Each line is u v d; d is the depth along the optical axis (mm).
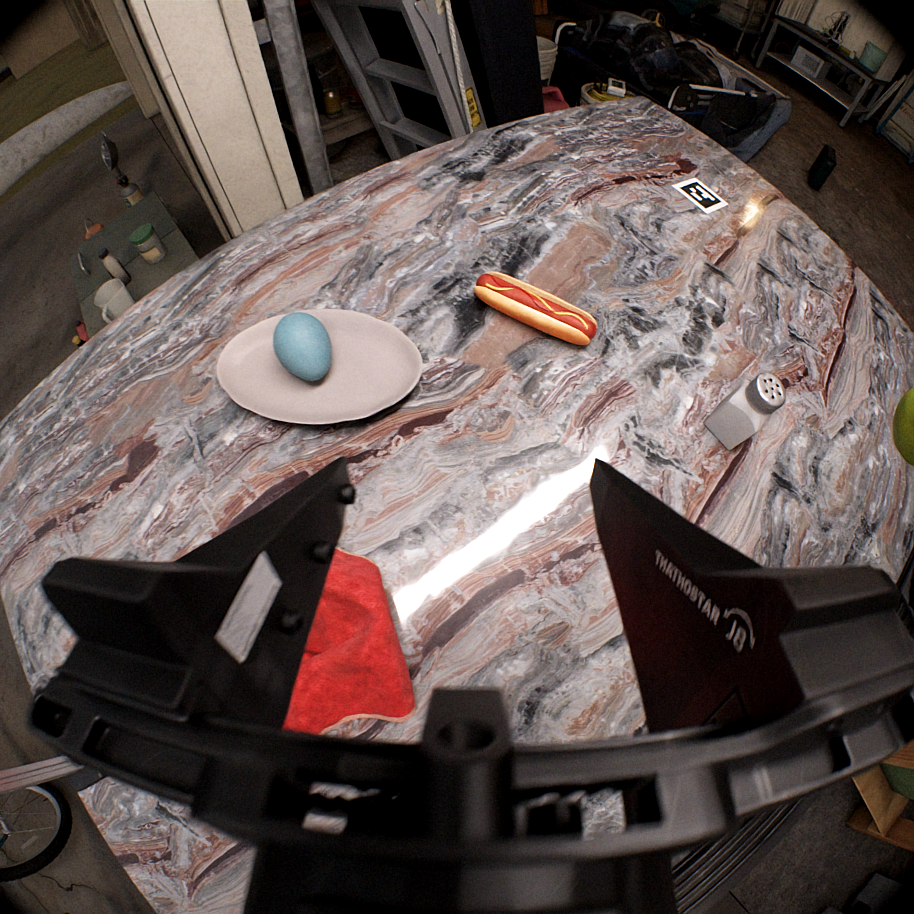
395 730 352
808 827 830
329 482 111
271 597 85
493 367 468
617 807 323
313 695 333
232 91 536
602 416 451
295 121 704
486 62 822
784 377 474
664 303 504
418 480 428
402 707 336
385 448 438
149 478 427
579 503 420
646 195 581
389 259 521
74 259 1048
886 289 1589
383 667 332
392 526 413
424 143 1234
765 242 562
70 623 57
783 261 550
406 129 1326
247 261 527
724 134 1642
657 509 94
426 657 374
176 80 456
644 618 92
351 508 418
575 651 375
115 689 54
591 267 520
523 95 1038
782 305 516
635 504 96
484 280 471
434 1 642
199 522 412
